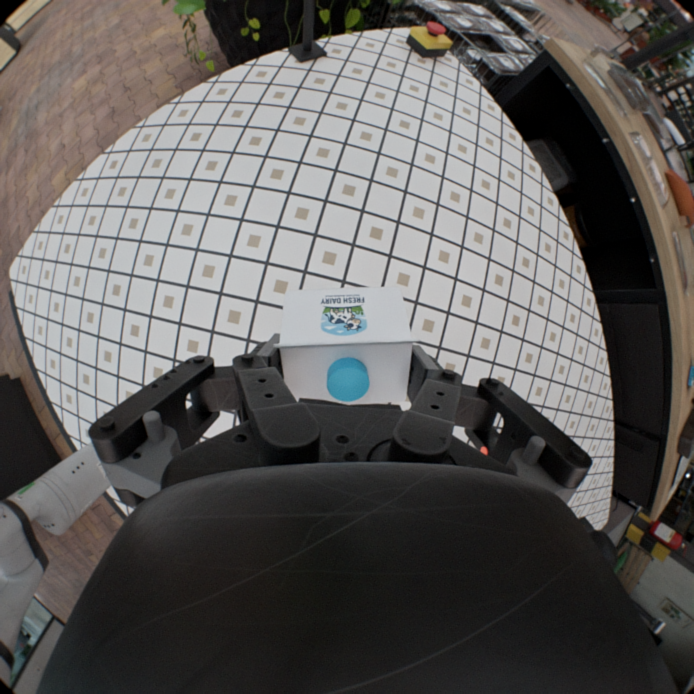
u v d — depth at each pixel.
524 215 0.422
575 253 0.451
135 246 0.339
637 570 1.228
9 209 0.675
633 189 0.341
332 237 0.385
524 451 0.067
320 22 0.540
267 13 0.427
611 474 0.594
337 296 0.136
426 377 0.113
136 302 0.352
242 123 0.333
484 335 0.439
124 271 0.341
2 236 0.696
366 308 0.133
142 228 0.336
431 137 0.379
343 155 0.367
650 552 1.018
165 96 0.821
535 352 0.462
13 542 0.090
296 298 0.135
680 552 0.677
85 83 0.620
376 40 0.327
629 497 0.723
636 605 0.265
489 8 0.461
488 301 0.432
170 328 0.368
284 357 0.123
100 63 0.598
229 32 0.512
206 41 0.766
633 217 0.697
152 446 0.057
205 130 0.325
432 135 0.379
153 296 0.356
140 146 0.306
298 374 0.128
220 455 0.052
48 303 0.314
